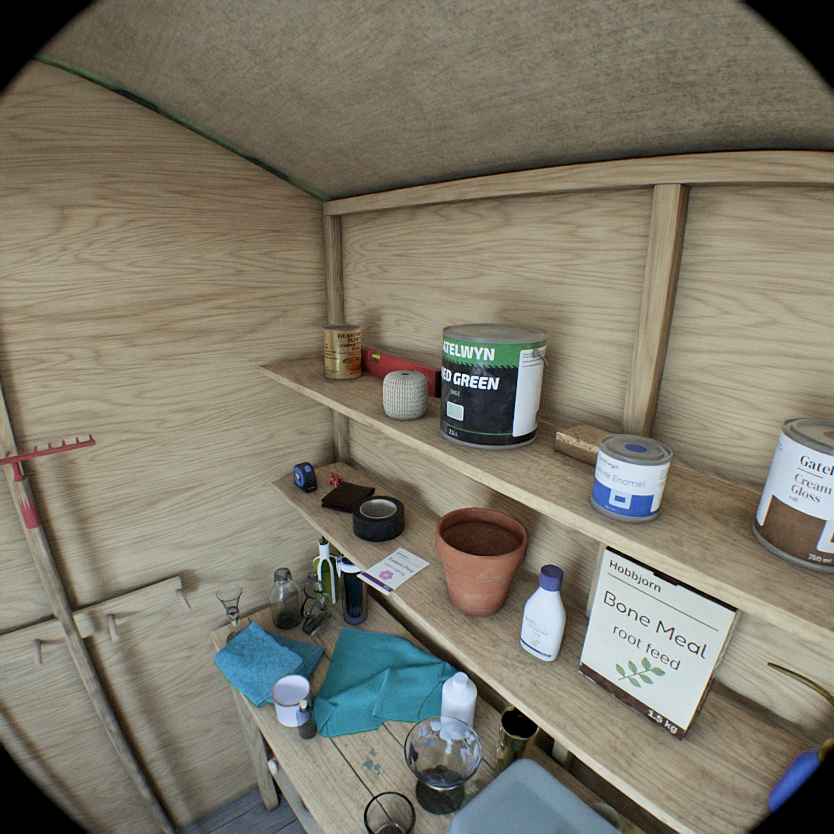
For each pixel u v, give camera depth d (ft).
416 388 2.409
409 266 3.255
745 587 1.198
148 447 3.408
